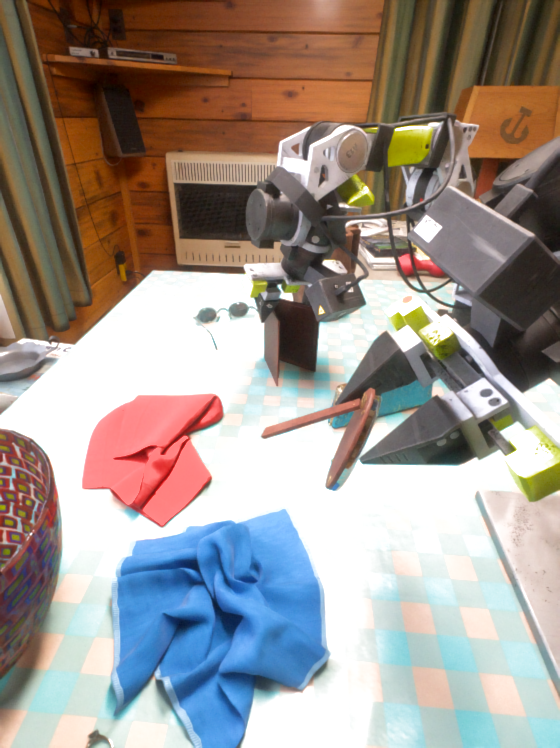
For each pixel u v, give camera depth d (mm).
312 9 1906
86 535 416
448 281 721
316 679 314
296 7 1906
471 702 303
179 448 497
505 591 375
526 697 307
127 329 815
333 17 1917
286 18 1929
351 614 355
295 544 410
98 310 2146
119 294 2387
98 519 433
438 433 222
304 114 2125
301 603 358
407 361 285
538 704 303
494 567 395
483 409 223
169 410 548
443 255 200
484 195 243
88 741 278
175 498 453
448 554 406
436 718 295
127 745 279
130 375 672
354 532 425
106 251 2203
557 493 475
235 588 348
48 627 342
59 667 317
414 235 221
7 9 1212
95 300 2109
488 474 499
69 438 540
